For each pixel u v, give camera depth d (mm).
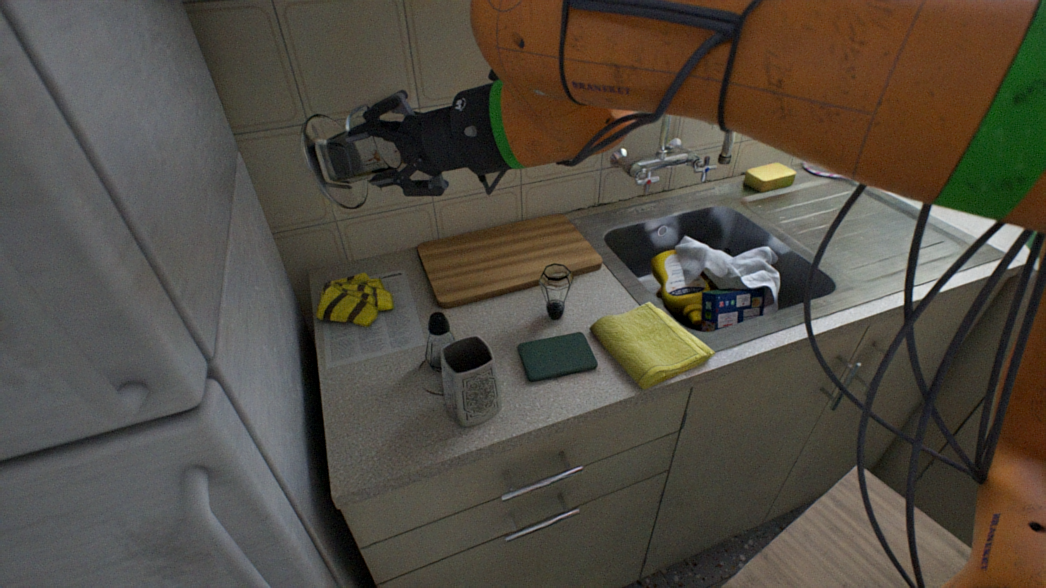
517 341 912
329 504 826
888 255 1105
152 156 445
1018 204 279
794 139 337
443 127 605
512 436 758
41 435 380
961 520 1338
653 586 1434
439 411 795
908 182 307
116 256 336
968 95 264
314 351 1091
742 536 1538
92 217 318
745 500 1300
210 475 464
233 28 801
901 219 1213
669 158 1181
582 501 973
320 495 775
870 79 288
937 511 1395
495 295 1005
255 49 827
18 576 450
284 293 913
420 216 1109
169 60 572
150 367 380
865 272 1060
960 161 279
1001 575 442
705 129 1258
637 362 836
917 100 277
